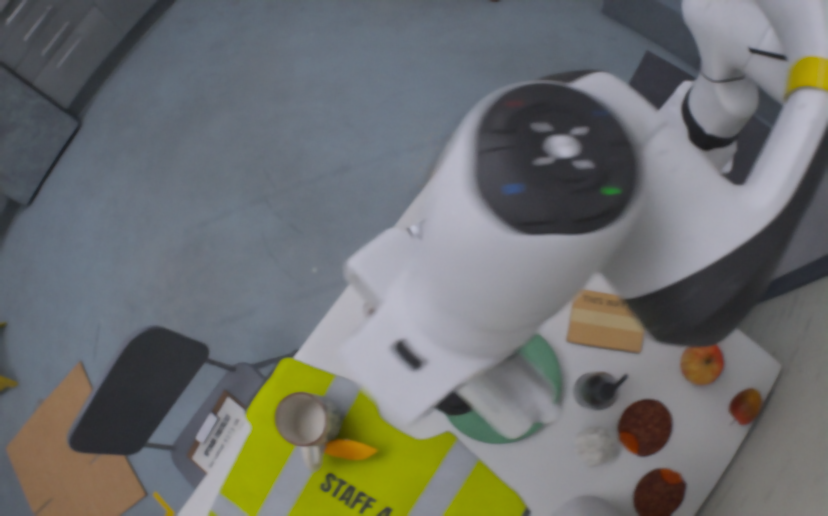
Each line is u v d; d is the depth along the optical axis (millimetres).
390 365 282
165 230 1812
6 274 1964
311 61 1906
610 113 182
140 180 1909
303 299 1635
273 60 1946
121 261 1817
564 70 1706
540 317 219
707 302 211
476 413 754
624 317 746
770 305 902
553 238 168
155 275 1766
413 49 1836
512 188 171
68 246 1904
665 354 729
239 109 1903
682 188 218
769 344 802
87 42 1848
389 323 289
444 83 1769
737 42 488
